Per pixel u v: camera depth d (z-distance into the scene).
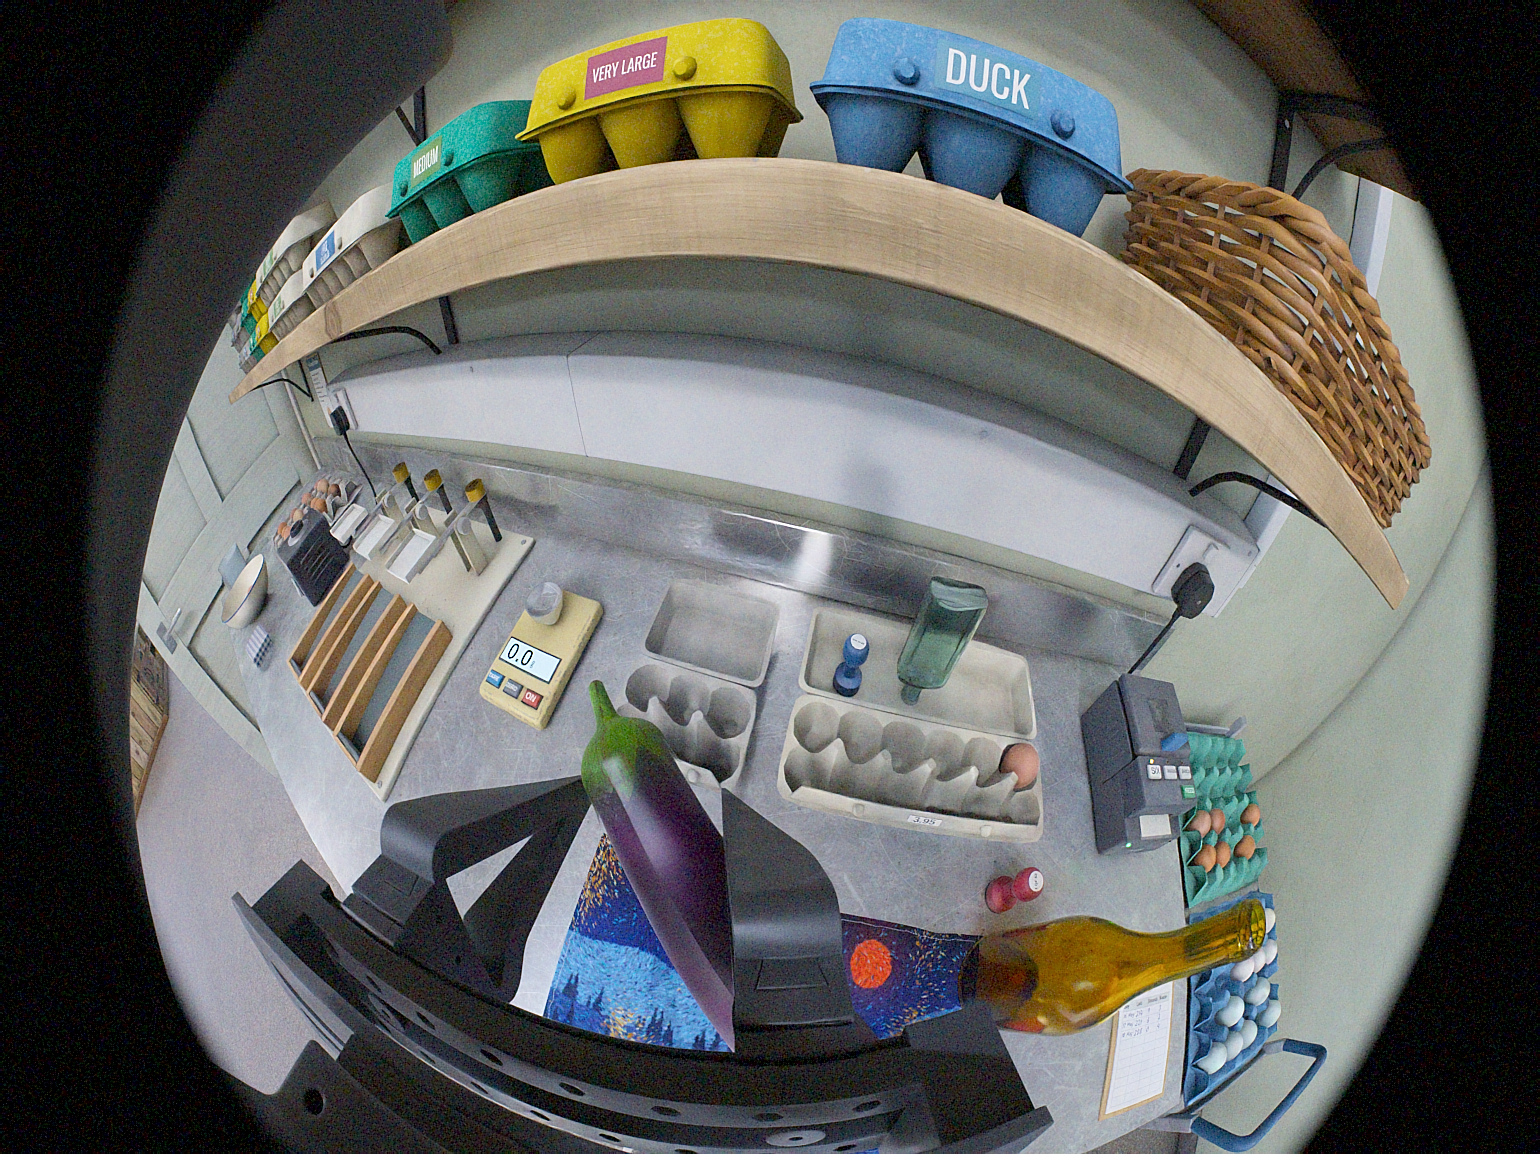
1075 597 0.456
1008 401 0.345
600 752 0.109
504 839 0.075
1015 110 0.094
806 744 0.430
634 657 0.481
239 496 0.434
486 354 0.378
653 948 0.283
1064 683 0.489
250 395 0.413
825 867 0.348
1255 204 0.056
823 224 0.097
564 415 0.397
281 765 0.244
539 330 0.412
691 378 0.345
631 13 0.176
